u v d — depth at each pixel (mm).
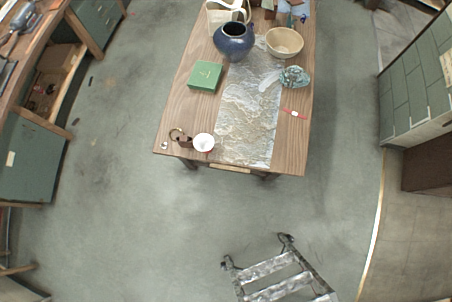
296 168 1125
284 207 1828
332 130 1956
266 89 1209
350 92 2034
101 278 1696
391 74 1811
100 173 1887
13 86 1115
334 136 1945
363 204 1823
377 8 2299
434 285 1615
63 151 1929
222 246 1768
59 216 1805
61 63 1703
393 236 1755
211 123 1173
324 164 1896
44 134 1567
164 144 1152
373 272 1692
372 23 2237
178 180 1876
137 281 1699
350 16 2251
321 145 1929
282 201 1838
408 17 2304
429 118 1275
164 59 2107
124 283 1692
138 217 1814
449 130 1296
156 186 1866
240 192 1855
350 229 1781
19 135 1298
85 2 1518
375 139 1940
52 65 1703
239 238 1781
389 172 1877
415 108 1446
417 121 1413
